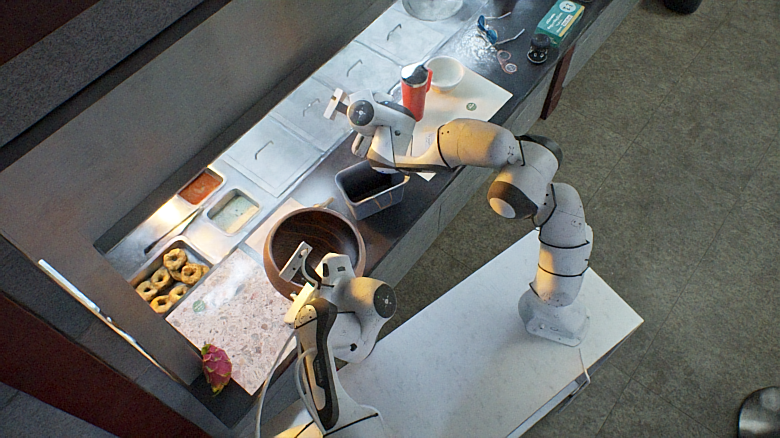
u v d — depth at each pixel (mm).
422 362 1799
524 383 1762
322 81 2403
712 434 2535
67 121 873
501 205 1340
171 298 1909
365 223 1895
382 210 1918
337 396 1086
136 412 1489
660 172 3213
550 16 2270
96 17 851
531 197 1336
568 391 2429
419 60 2446
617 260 2953
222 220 2131
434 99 2150
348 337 1192
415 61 2444
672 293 2860
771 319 2787
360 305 1220
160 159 1069
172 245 1990
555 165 1376
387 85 2380
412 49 2476
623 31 3756
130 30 908
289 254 1593
